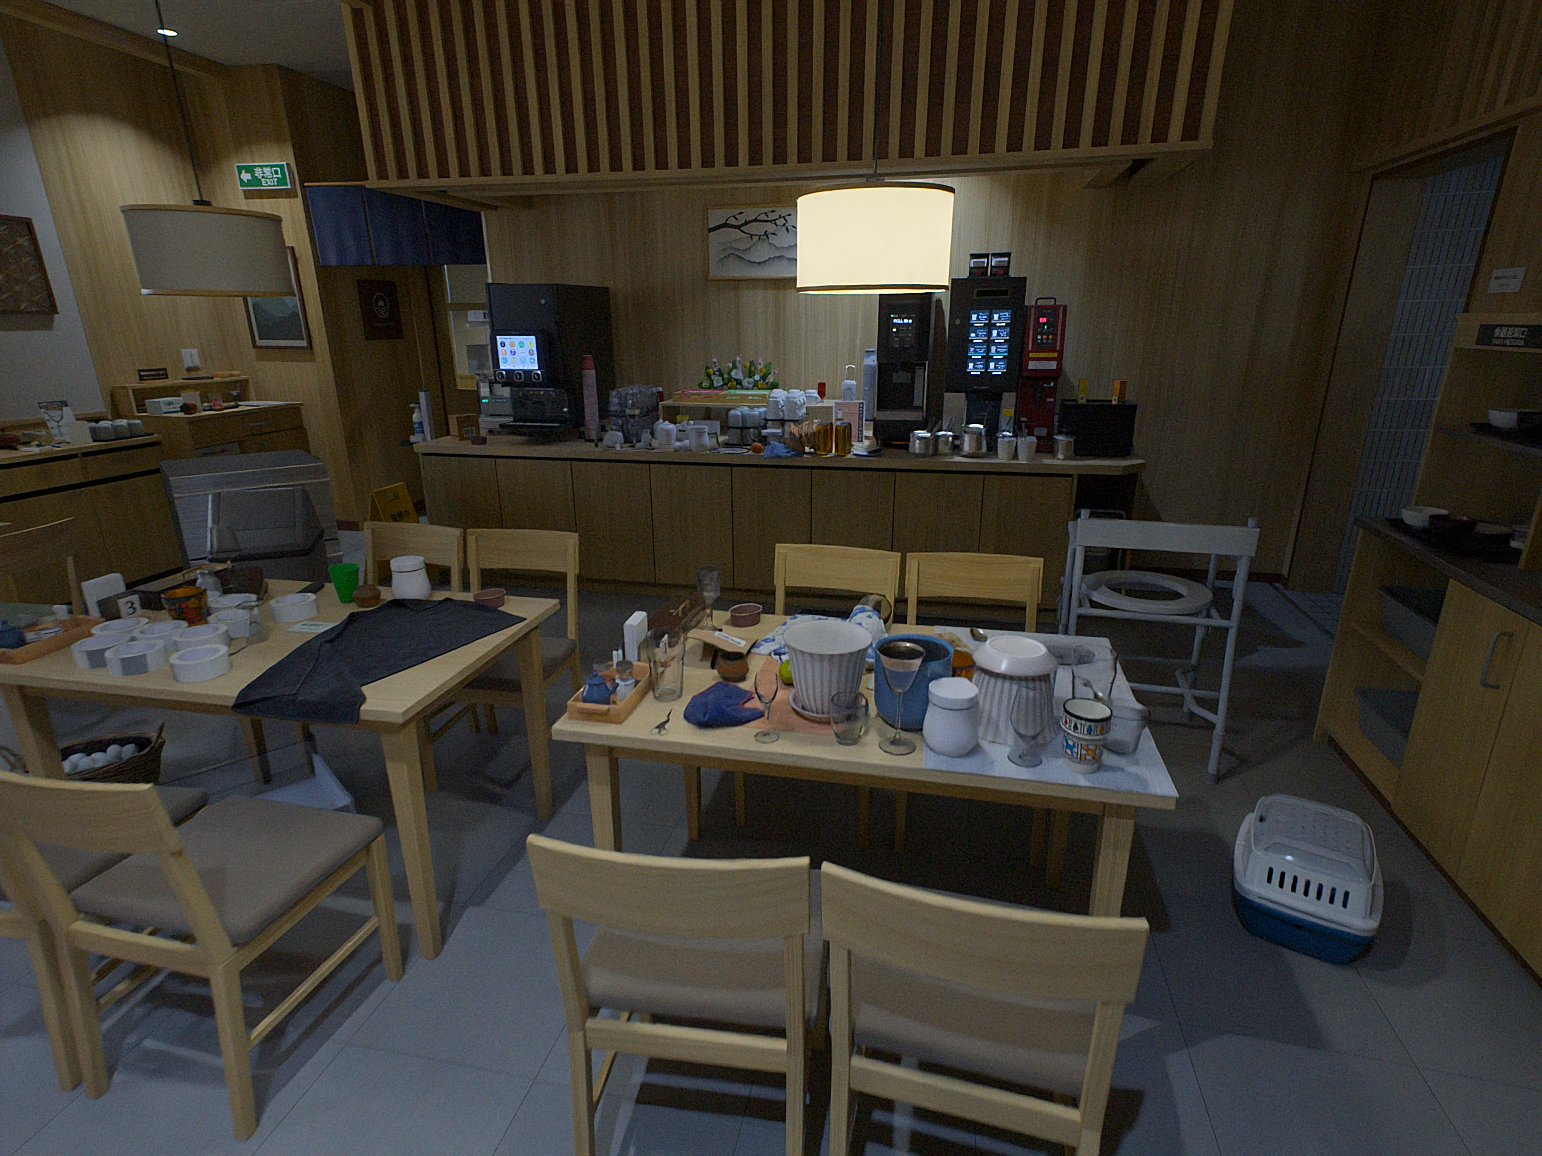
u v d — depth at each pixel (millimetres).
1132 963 1067
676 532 4499
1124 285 4558
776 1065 1362
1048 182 4491
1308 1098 1712
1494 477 2710
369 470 6221
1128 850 1560
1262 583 4842
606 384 5083
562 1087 1734
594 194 5041
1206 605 2784
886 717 1681
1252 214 4336
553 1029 1870
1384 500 4467
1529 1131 1658
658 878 1170
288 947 2126
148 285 1872
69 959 1657
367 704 1822
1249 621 4259
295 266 5601
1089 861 2419
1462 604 2247
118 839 1417
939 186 1507
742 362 5148
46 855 1792
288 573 3385
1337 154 4188
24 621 2134
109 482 4653
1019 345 4117
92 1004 1707
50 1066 1818
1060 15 3439
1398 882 2341
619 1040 1395
